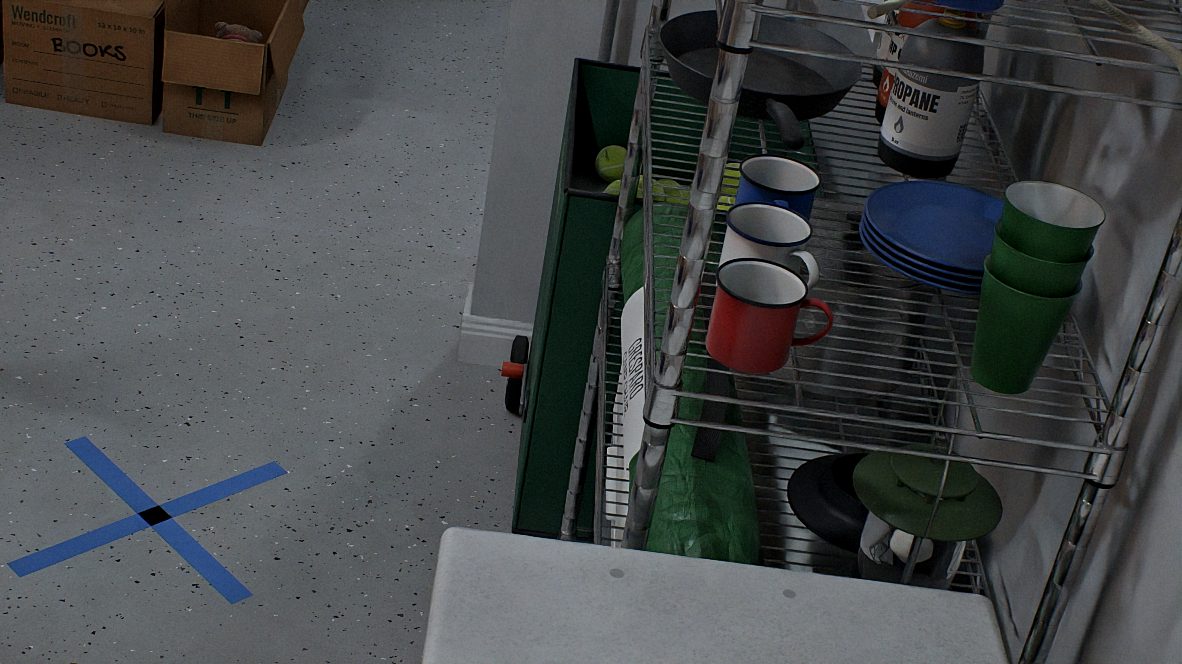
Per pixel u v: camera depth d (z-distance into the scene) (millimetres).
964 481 1827
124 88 4056
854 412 2532
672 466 1966
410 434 3223
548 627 1544
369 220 3876
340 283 3634
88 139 4000
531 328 3418
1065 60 2157
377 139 4216
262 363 3346
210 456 3080
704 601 1605
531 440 2851
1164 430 1690
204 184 3903
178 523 2915
